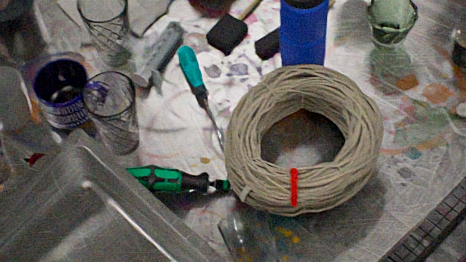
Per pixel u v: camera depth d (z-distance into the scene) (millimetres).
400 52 1469
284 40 1362
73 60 1392
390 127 1396
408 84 1435
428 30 1489
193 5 1542
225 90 1448
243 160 1283
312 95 1359
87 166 1333
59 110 1364
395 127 1395
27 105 1452
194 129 1413
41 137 1420
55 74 1421
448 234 2046
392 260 1848
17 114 1445
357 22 1505
